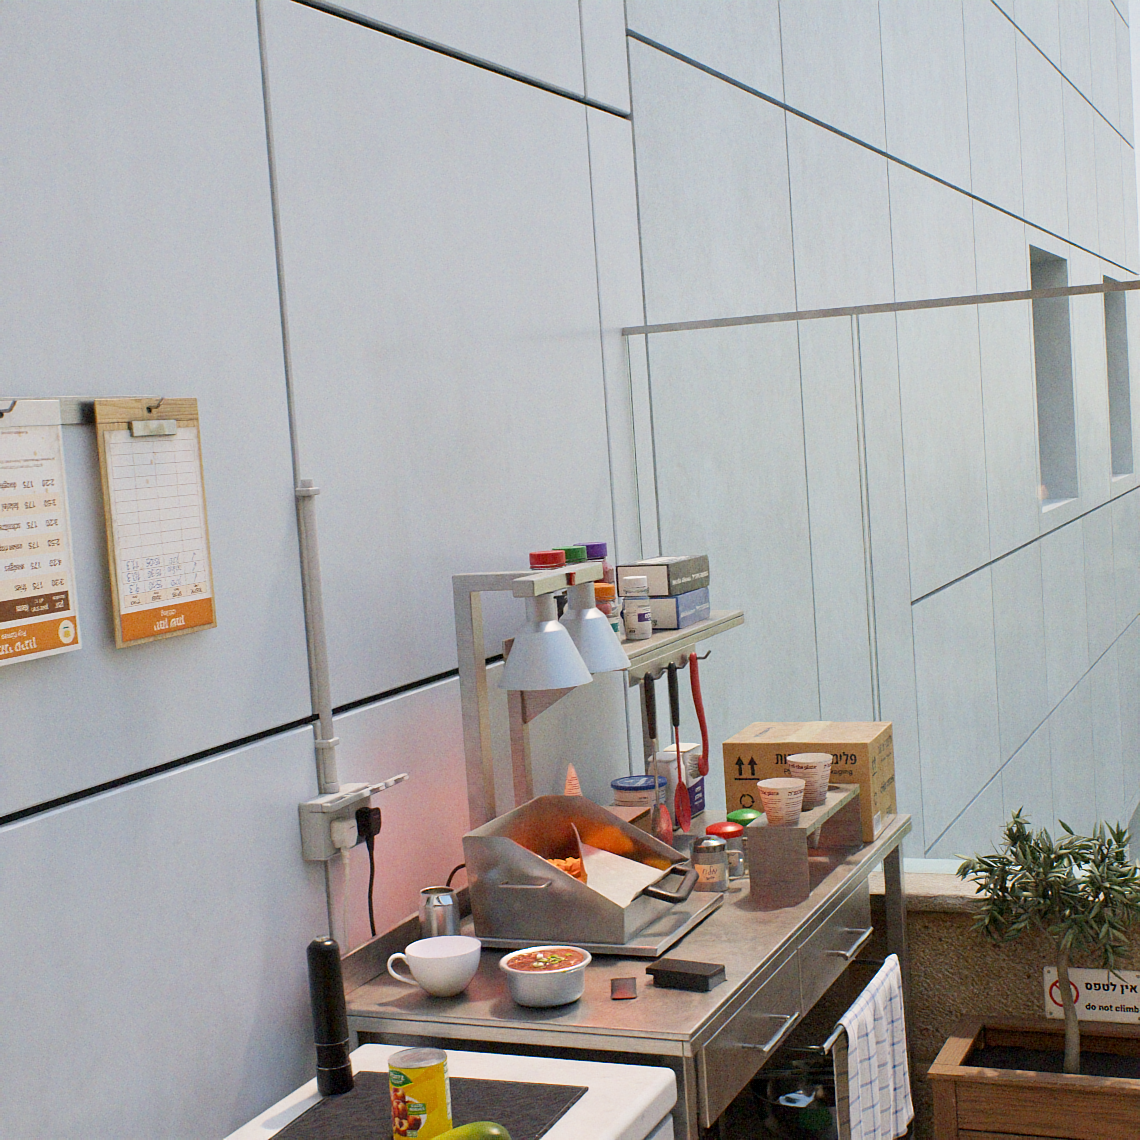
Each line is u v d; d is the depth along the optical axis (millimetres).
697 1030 2575
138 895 2466
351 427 3032
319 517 2929
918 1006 3904
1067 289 3776
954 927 3857
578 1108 2401
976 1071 3503
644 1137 2417
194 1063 2570
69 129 2386
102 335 2435
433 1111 2300
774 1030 2919
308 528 2863
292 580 2848
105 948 2398
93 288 2420
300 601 2868
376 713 3077
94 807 2387
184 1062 2549
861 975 3948
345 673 2987
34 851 2277
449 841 3306
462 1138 2050
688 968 2767
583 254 3977
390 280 3172
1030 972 3802
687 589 3710
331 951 2494
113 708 2430
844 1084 3215
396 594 3154
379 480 3113
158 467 2503
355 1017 2762
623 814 3671
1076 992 3763
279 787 2795
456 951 2857
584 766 3889
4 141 2269
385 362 3146
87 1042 2358
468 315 3448
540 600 2988
